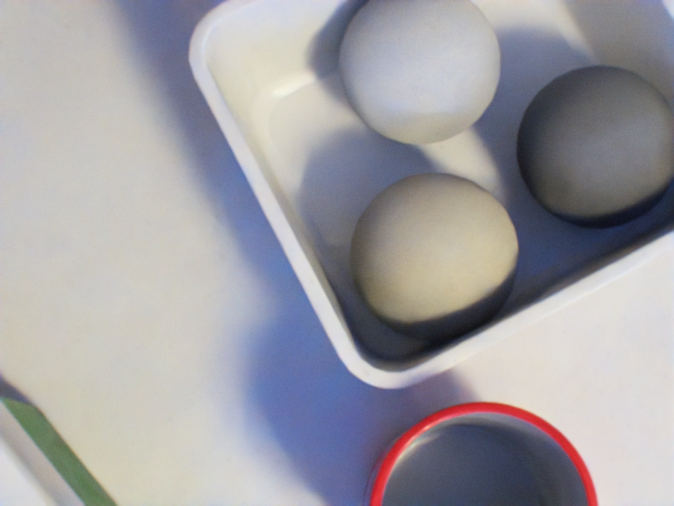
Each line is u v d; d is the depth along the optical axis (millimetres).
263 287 471
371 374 388
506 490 449
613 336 468
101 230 476
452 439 454
